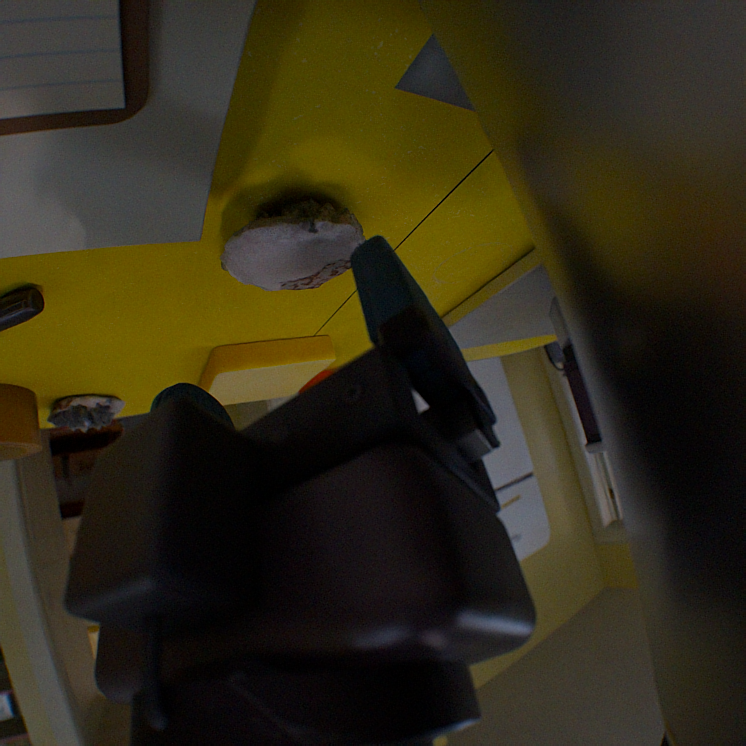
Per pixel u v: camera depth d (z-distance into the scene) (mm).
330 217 185
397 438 74
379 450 69
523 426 3344
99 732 1628
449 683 61
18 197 106
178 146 115
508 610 66
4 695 1561
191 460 66
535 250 328
